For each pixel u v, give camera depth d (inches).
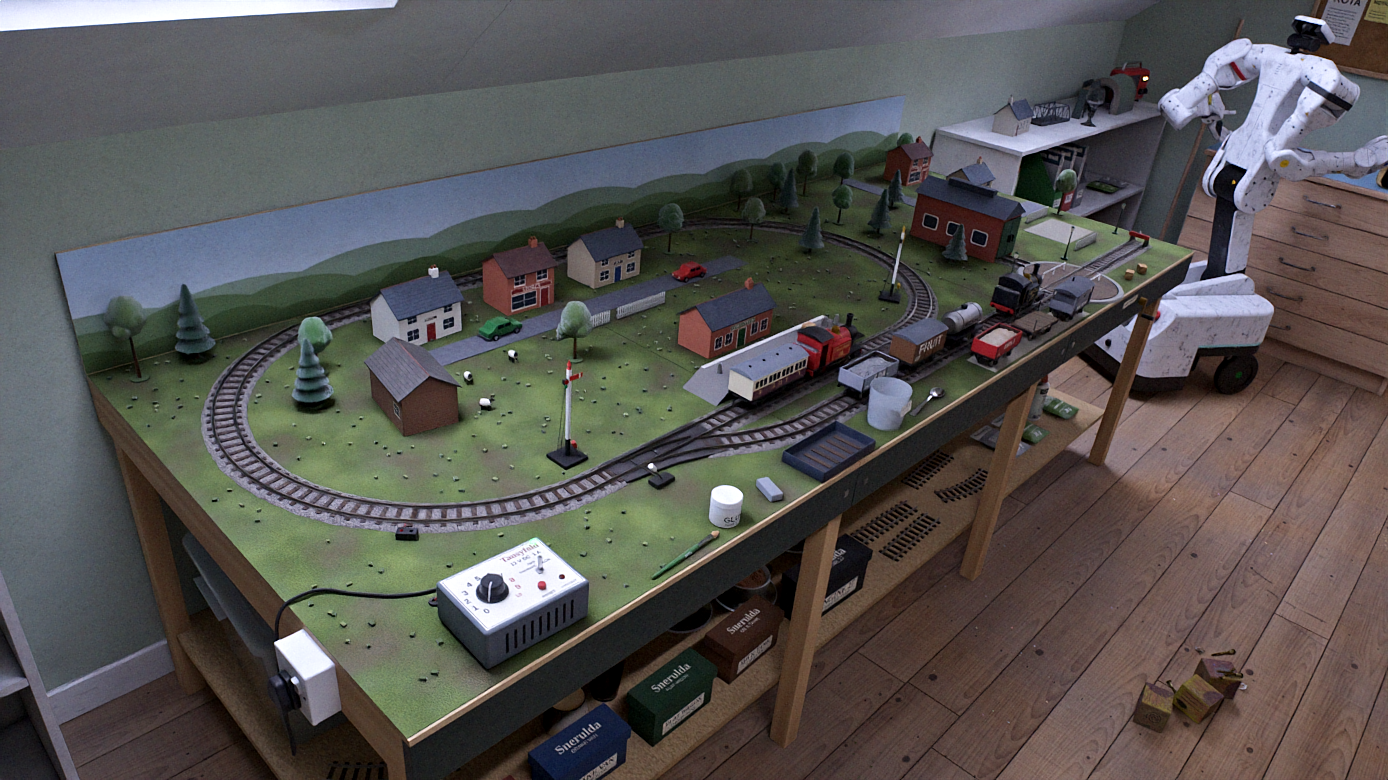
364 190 78.01
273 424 62.99
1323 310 152.28
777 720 79.95
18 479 66.74
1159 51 178.70
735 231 103.62
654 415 67.94
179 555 78.72
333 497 56.19
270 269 73.68
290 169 72.65
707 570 55.18
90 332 65.59
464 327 77.90
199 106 64.03
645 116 98.04
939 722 84.41
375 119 76.18
